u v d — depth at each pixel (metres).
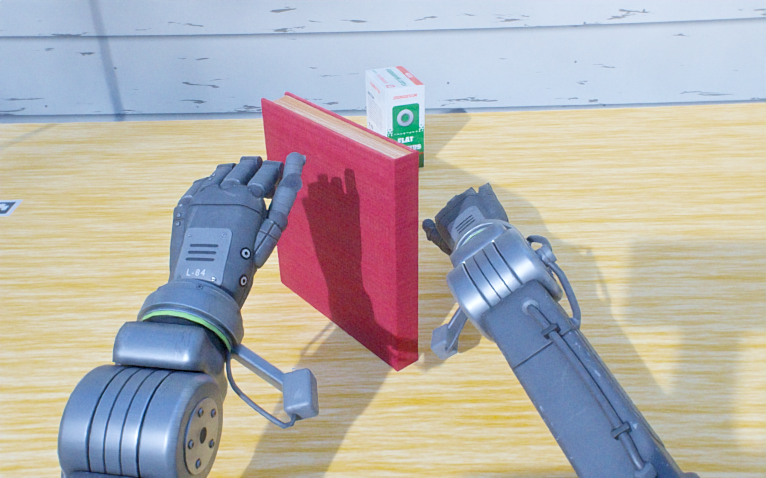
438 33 1.252
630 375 0.650
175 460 0.386
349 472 0.564
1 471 0.580
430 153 1.072
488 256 0.558
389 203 0.580
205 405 0.414
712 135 1.095
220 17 1.247
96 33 1.266
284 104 0.683
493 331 0.532
